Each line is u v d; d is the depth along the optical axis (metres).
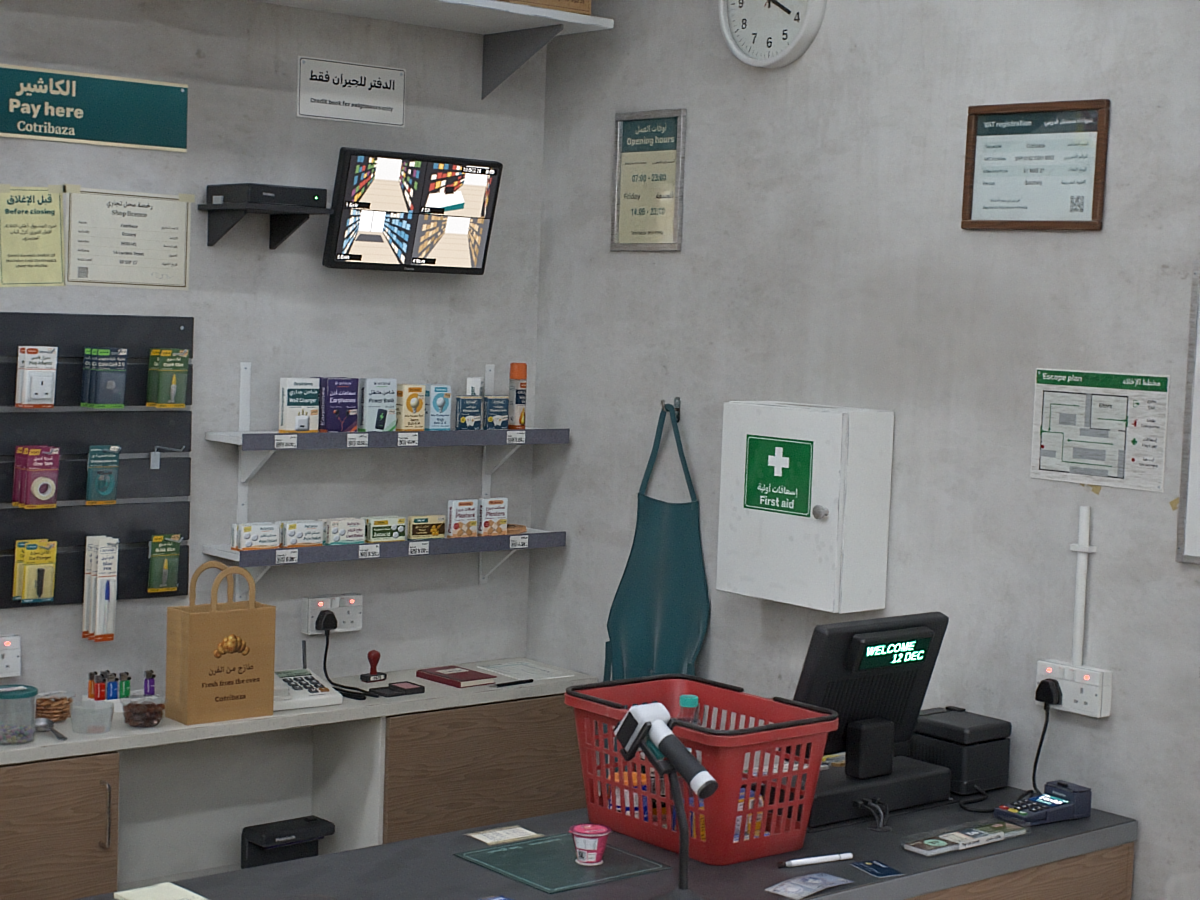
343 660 4.724
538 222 4.999
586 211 4.861
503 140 4.906
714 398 4.519
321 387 4.480
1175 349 3.575
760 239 4.393
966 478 3.955
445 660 4.921
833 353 4.229
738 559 4.240
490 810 4.645
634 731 3.026
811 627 4.296
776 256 4.356
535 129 4.968
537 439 4.833
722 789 3.194
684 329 4.593
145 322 4.298
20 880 3.891
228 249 4.433
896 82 4.076
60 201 4.165
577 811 3.544
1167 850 3.610
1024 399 3.839
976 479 3.935
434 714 4.516
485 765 4.625
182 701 4.146
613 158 4.778
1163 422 3.594
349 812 4.554
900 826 3.521
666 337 4.642
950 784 3.709
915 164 4.041
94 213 4.217
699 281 4.550
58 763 3.923
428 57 4.741
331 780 4.612
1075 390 3.742
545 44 4.653
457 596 4.929
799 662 4.327
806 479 4.077
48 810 3.917
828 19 4.220
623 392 4.767
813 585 4.069
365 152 4.457
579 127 4.875
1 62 4.058
